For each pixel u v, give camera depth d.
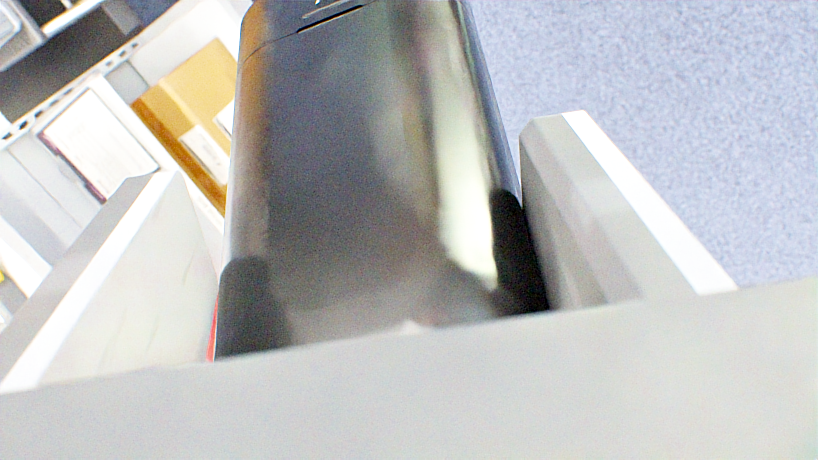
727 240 1.749
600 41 1.566
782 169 1.574
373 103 0.113
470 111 0.109
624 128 1.675
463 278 0.089
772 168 1.582
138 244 0.083
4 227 1.319
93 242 0.082
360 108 0.113
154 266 0.087
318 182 0.107
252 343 0.094
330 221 0.101
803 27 1.375
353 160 0.107
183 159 1.869
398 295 0.090
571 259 0.074
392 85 0.114
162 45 1.948
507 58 1.689
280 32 0.135
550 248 0.086
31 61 1.887
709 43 1.469
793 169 1.563
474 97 0.112
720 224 1.729
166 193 0.094
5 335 0.066
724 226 1.727
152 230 0.088
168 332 0.088
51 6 1.955
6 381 0.059
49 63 1.920
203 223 1.740
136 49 2.040
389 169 0.103
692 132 1.609
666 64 1.536
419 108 0.109
